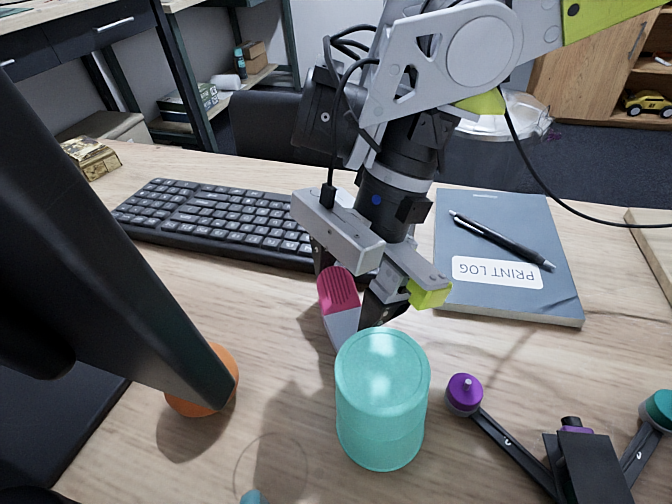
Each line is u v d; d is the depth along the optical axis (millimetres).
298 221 299
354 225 269
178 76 1581
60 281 127
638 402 310
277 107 631
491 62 205
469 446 294
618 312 374
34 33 1038
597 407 309
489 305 374
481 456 288
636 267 415
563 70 1971
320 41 2613
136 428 321
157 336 153
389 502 270
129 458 304
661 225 349
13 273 140
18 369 190
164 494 283
